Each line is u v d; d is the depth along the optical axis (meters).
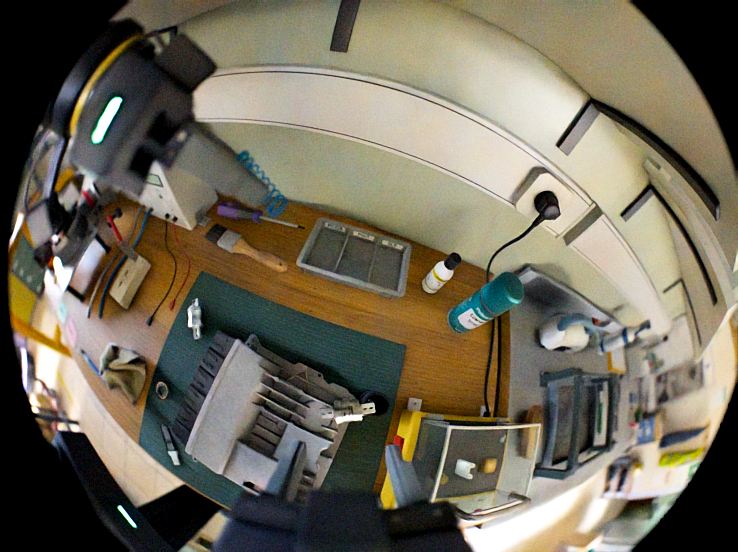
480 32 0.119
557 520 0.534
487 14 0.082
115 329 0.182
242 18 0.104
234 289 0.305
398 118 0.224
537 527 0.538
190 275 0.292
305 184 0.394
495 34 0.114
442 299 0.401
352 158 0.329
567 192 0.212
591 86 0.089
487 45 0.132
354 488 0.202
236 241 0.336
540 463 0.258
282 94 0.208
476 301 0.303
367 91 0.199
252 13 0.102
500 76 0.162
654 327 0.377
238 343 0.232
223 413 0.183
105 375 0.112
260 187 0.124
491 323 0.402
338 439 0.233
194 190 0.295
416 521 0.054
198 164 0.078
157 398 0.173
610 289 0.387
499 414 0.341
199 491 0.122
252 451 0.174
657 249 0.212
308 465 0.193
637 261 0.243
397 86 0.190
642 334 0.507
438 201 0.365
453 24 0.120
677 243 0.135
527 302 0.476
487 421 0.247
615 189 0.200
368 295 0.367
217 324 0.270
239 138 0.311
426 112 0.209
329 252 0.386
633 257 0.243
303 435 0.214
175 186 0.241
